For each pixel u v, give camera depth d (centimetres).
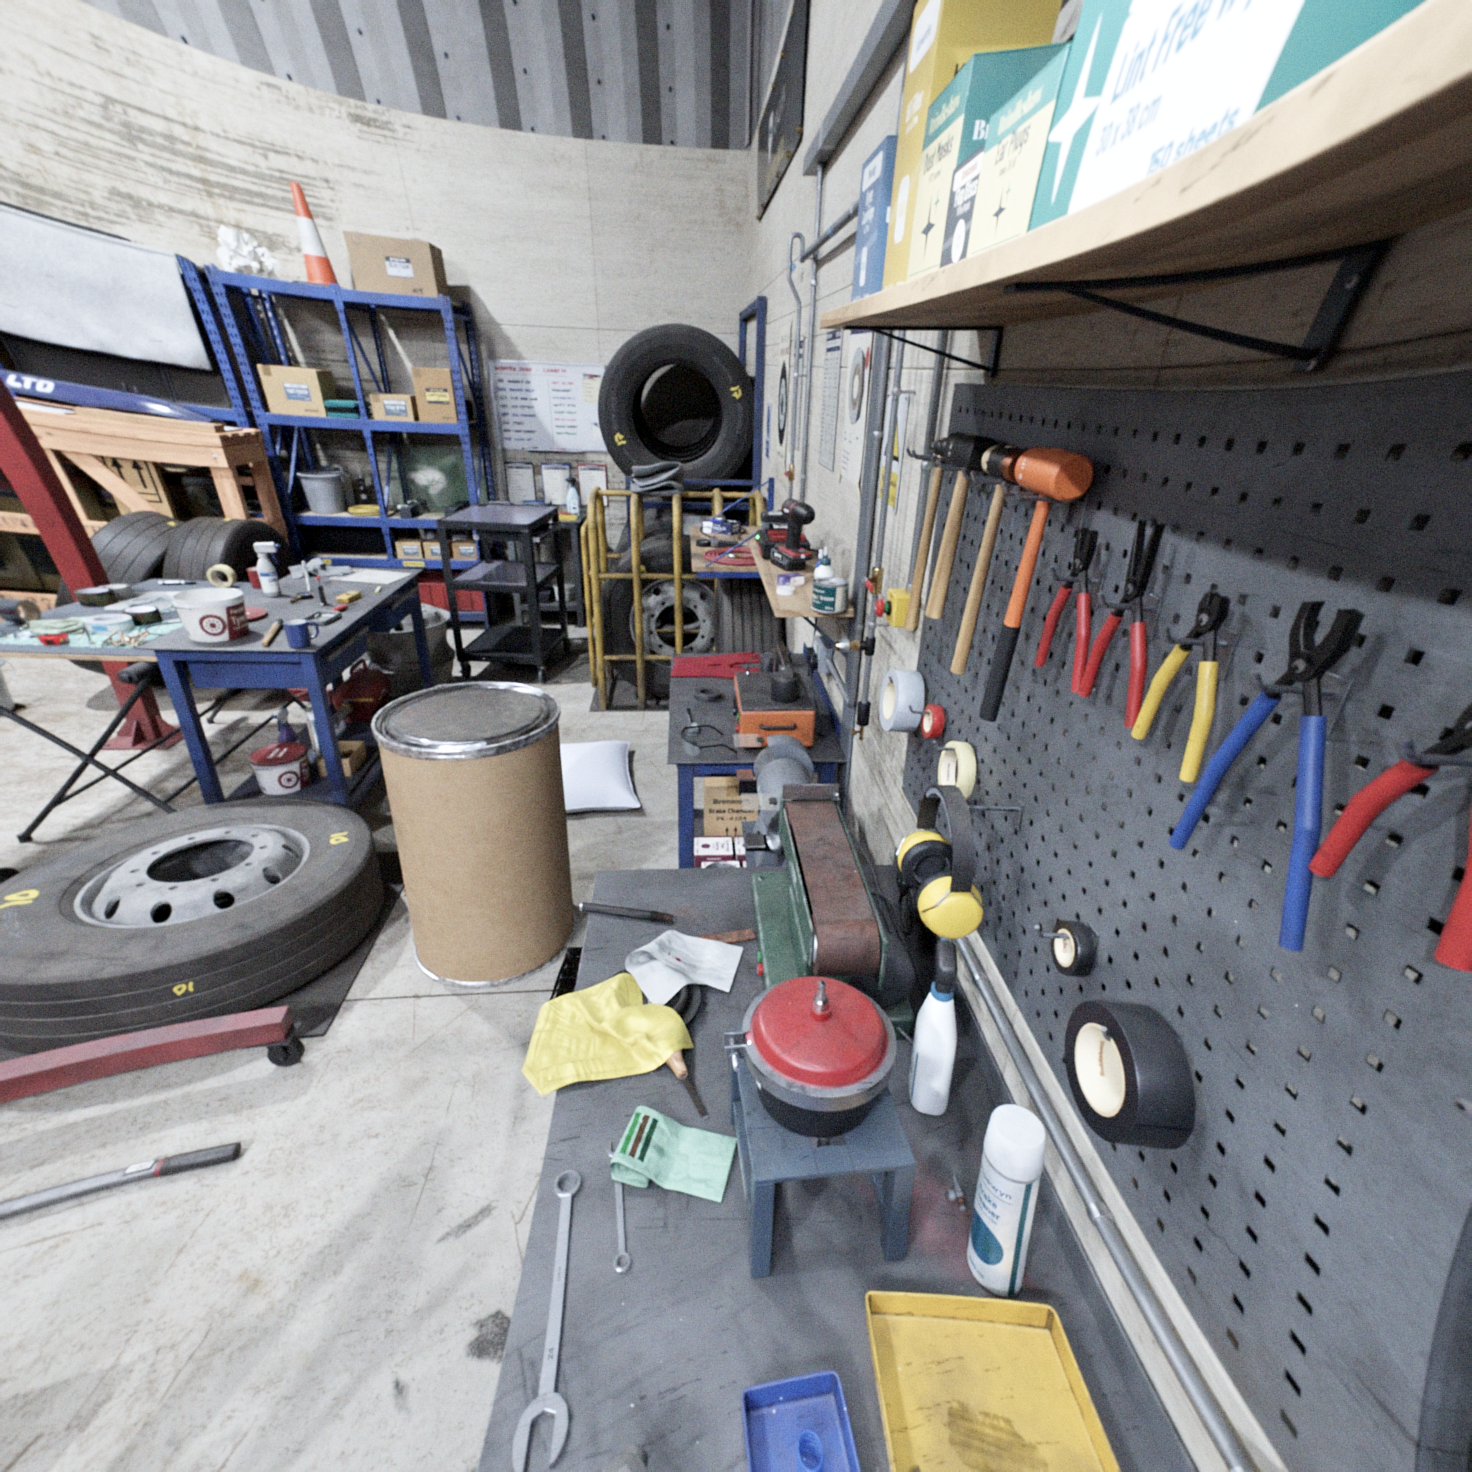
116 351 550.5
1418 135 34.1
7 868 319.1
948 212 86.0
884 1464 90.4
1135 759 84.3
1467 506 53.1
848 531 239.1
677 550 456.9
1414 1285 60.6
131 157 572.5
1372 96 31.4
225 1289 196.1
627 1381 94.8
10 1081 228.5
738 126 580.8
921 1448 91.2
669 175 578.2
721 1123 122.9
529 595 507.2
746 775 225.3
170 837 304.7
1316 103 33.4
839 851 148.9
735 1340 97.8
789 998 105.7
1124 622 86.0
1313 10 41.5
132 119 566.6
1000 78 84.4
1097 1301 101.0
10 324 546.7
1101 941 91.4
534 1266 104.7
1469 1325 60.0
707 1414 92.5
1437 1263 58.9
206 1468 174.4
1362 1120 60.8
